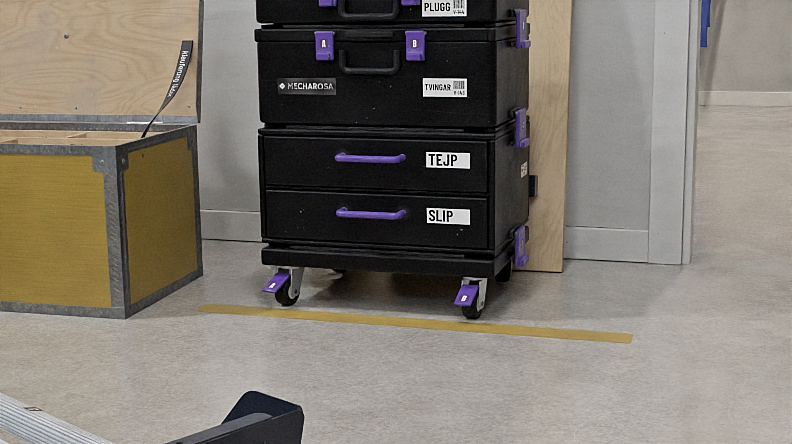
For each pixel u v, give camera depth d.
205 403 1.511
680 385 1.556
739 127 4.470
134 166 1.923
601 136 2.249
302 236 1.935
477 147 1.819
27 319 1.916
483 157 1.819
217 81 2.466
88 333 1.833
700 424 1.415
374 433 1.401
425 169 1.851
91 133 2.185
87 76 2.209
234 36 2.435
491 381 1.584
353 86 1.862
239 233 2.504
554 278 2.148
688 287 2.070
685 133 2.191
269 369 1.646
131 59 2.185
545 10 2.169
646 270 2.200
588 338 1.772
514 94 1.939
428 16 1.805
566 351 1.711
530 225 2.196
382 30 1.831
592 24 2.215
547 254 2.189
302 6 1.862
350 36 1.838
